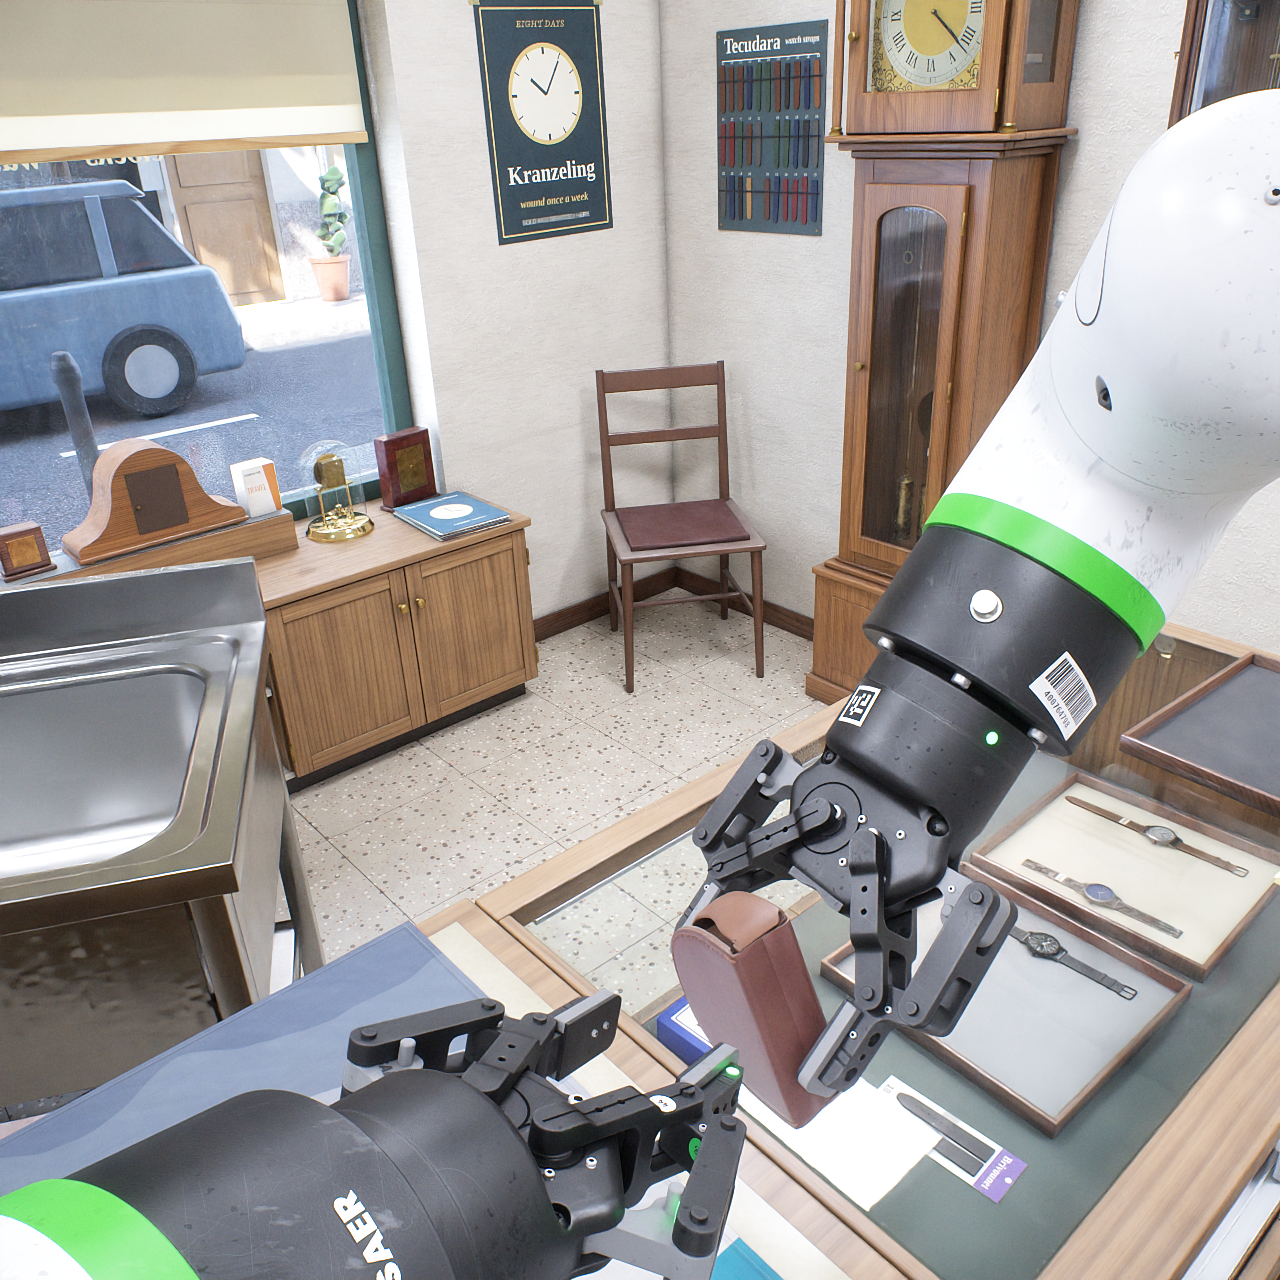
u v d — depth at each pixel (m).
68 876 1.214
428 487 3.134
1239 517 2.368
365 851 2.597
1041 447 0.421
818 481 3.265
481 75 2.848
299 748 2.736
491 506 3.008
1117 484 0.401
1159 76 2.208
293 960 1.973
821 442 3.207
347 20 2.700
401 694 2.898
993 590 0.413
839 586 2.962
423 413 3.132
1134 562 0.408
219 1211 0.208
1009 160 2.319
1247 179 0.286
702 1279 0.287
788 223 3.035
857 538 2.876
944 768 0.419
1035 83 2.254
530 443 3.324
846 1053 0.413
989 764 0.423
